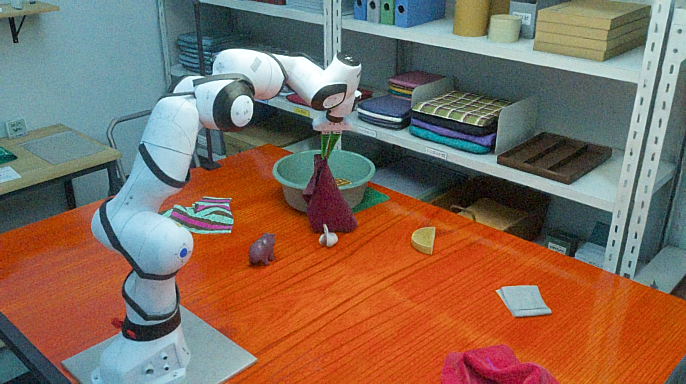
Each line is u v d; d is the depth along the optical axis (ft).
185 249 4.403
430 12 7.972
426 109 7.849
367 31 7.959
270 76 5.034
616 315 5.661
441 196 8.443
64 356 5.175
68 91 10.388
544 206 8.256
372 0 7.893
